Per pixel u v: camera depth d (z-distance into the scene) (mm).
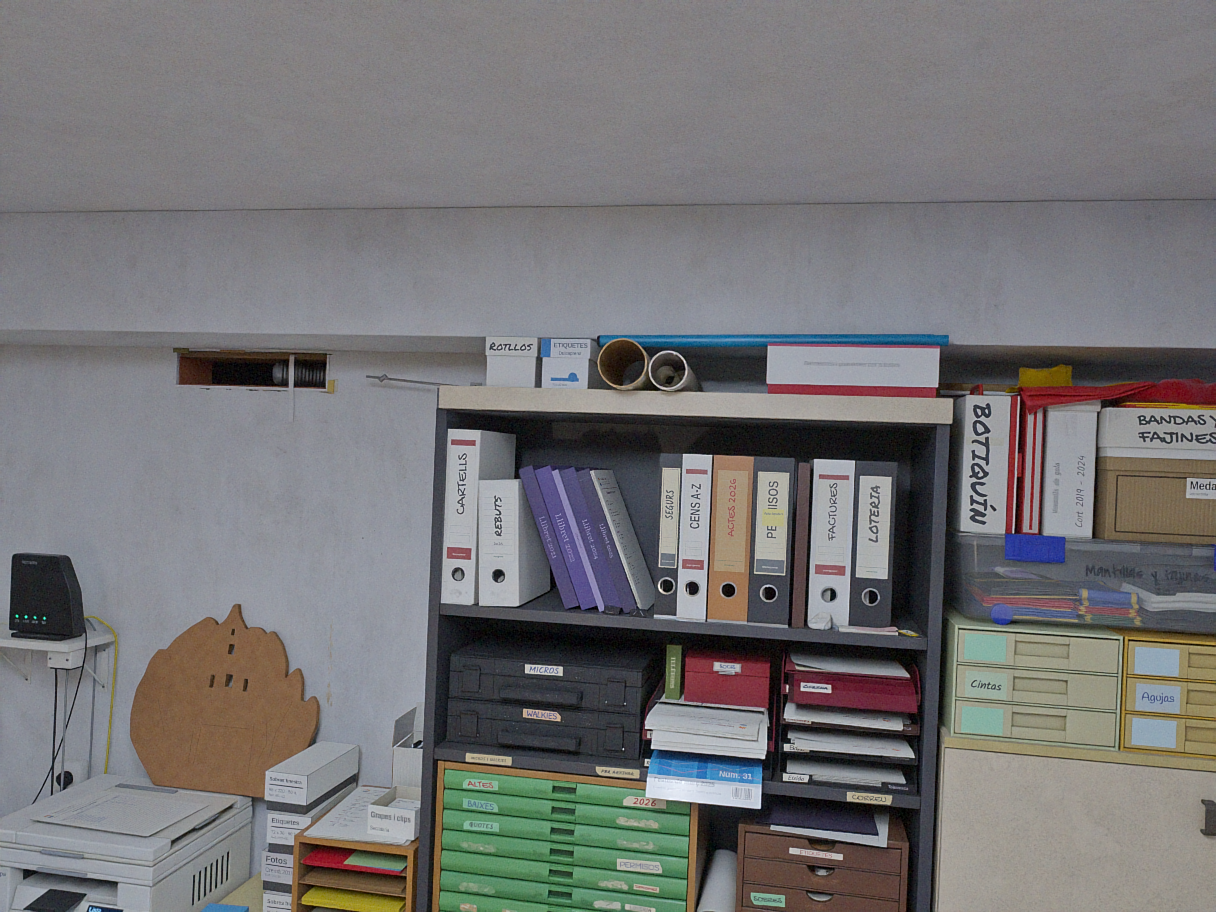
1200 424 1696
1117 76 1232
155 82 1386
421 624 2349
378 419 2373
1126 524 1730
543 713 1941
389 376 2368
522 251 1984
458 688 1979
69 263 2186
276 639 2386
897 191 1774
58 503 2543
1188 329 1745
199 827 2145
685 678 1969
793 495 1948
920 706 1810
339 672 2389
